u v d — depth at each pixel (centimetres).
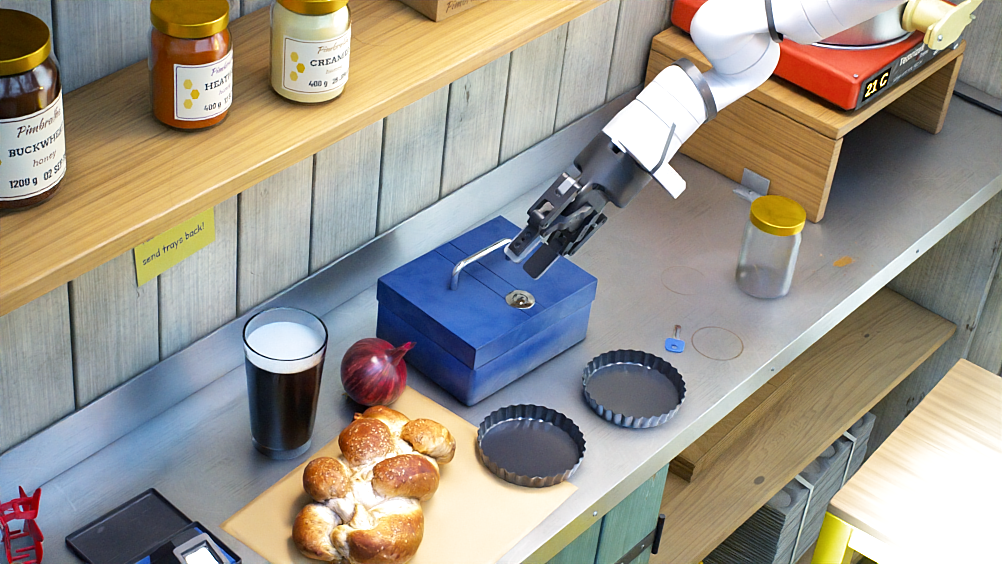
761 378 214.4
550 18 183.0
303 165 196.6
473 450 196.5
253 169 156.6
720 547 284.2
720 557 285.0
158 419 195.4
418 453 188.6
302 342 188.2
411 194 216.2
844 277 228.5
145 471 189.0
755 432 262.3
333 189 203.2
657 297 221.4
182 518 183.7
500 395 204.1
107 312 182.3
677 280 224.5
